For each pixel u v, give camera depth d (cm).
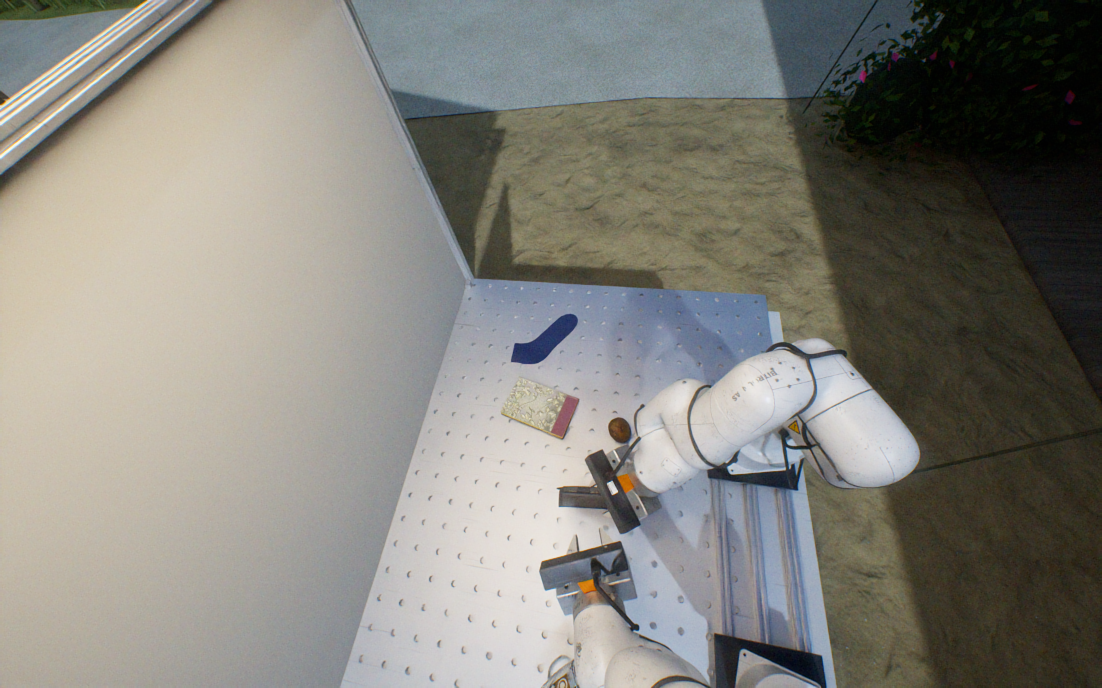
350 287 68.9
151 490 41.1
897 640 132.0
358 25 63.3
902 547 144.4
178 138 41.0
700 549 79.0
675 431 53.6
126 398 38.3
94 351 35.7
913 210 218.8
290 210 55.3
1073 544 138.8
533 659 73.5
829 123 262.9
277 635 59.0
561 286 115.8
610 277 221.5
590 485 75.1
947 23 194.9
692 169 256.9
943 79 198.6
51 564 34.0
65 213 33.2
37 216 31.6
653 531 81.5
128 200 37.3
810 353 44.3
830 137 229.4
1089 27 174.9
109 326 36.6
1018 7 172.4
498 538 84.4
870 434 40.4
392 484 87.7
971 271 196.2
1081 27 167.4
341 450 69.9
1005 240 202.4
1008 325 180.5
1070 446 153.8
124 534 39.1
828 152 249.7
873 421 40.7
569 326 108.4
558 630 75.2
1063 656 125.4
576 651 50.4
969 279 194.1
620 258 227.4
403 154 81.7
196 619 46.8
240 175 47.8
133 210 37.7
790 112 273.2
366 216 71.6
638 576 78.0
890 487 154.5
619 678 41.1
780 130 265.3
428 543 85.6
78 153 33.6
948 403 167.1
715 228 229.8
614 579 57.6
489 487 89.9
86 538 36.2
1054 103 194.1
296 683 63.7
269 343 53.7
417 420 96.7
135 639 40.7
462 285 117.6
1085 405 160.2
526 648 74.5
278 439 56.4
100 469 36.8
